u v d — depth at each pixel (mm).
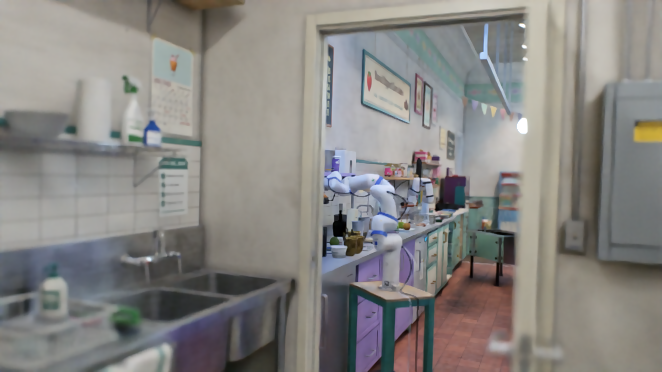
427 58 7860
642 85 1866
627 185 1885
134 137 2022
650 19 1905
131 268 2213
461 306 5698
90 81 1841
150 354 1488
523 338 1172
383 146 5847
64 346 1482
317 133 2483
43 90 1848
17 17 1747
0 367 1315
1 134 1453
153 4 2349
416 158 7139
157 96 2388
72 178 1967
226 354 2067
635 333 1971
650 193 1858
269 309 2358
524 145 1166
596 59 2008
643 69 1949
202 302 2137
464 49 9826
